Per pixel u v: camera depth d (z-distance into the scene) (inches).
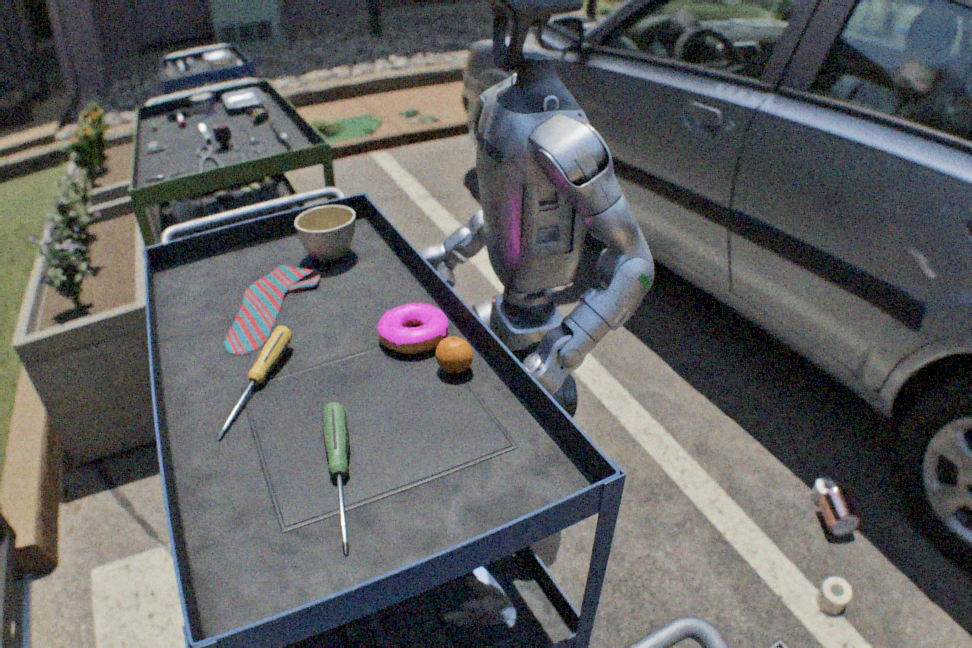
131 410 68.20
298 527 25.60
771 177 64.68
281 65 215.16
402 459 28.95
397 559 24.42
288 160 57.70
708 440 73.37
